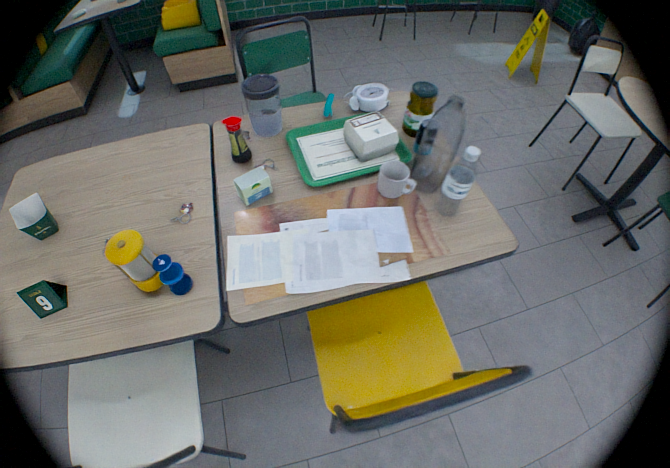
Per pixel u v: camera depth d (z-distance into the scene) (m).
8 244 0.779
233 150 0.912
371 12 3.423
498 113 2.357
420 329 0.954
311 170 0.924
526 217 1.777
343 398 0.843
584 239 1.690
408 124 0.980
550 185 1.927
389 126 0.914
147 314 0.677
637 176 1.510
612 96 2.641
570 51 3.152
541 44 2.440
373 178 0.911
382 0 3.335
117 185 0.900
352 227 0.804
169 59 2.241
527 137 2.198
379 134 0.893
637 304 1.452
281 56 1.465
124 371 0.875
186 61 2.294
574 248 1.655
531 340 1.374
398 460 1.121
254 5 3.060
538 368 1.301
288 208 0.846
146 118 2.321
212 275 0.733
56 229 0.797
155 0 2.736
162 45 2.141
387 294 1.020
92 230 0.806
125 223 0.819
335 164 0.939
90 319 0.666
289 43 1.439
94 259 0.755
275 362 1.332
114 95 2.539
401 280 0.726
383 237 0.787
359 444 1.156
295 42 1.447
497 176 1.963
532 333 1.392
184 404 0.826
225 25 2.250
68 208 0.851
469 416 1.204
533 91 2.574
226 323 1.427
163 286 0.716
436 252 0.769
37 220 0.779
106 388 0.844
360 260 0.749
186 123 2.269
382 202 0.858
